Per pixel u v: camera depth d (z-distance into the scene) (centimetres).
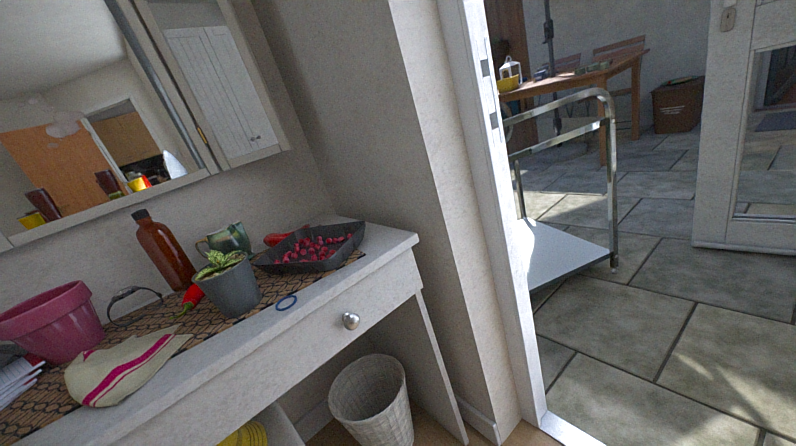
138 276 81.3
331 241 76.1
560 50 349.9
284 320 54.0
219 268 57.3
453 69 61.0
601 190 224.5
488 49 60.4
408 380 111.8
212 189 88.1
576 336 122.8
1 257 67.1
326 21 66.0
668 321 116.6
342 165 90.8
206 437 50.9
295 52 81.4
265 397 55.7
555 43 350.4
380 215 87.4
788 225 121.2
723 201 130.8
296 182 101.6
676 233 159.1
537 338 127.5
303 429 115.4
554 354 118.7
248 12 86.7
